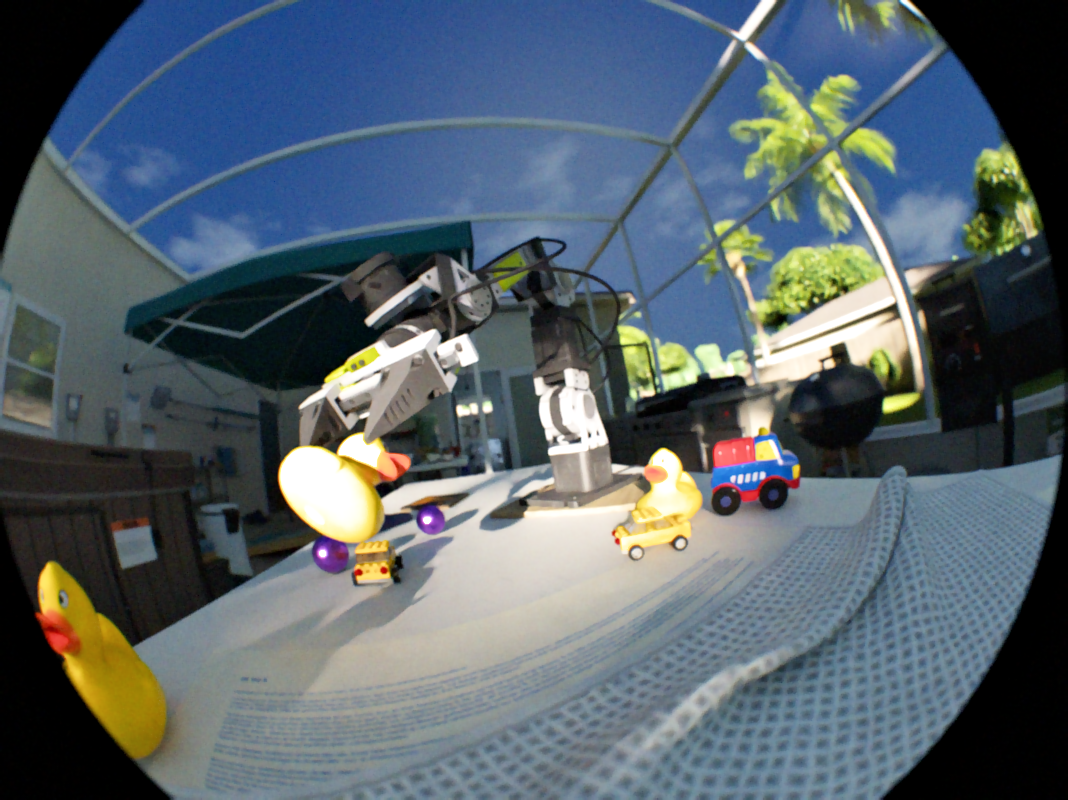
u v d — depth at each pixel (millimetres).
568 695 106
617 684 108
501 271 418
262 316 2786
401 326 332
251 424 4479
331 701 95
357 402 272
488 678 128
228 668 90
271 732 58
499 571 284
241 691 77
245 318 2614
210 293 1501
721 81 1659
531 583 249
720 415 1717
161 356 2370
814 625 79
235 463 3788
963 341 388
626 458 2985
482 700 110
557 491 566
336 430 262
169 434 2433
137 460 566
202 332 2284
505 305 5969
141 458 589
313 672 116
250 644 125
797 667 73
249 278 1573
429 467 2686
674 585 195
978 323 305
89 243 884
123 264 1519
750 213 1929
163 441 2302
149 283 2042
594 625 169
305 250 1677
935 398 2591
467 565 308
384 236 1789
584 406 546
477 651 154
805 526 201
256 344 3106
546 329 586
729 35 1174
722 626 127
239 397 4195
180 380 2746
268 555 2285
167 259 2271
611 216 3883
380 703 102
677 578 204
